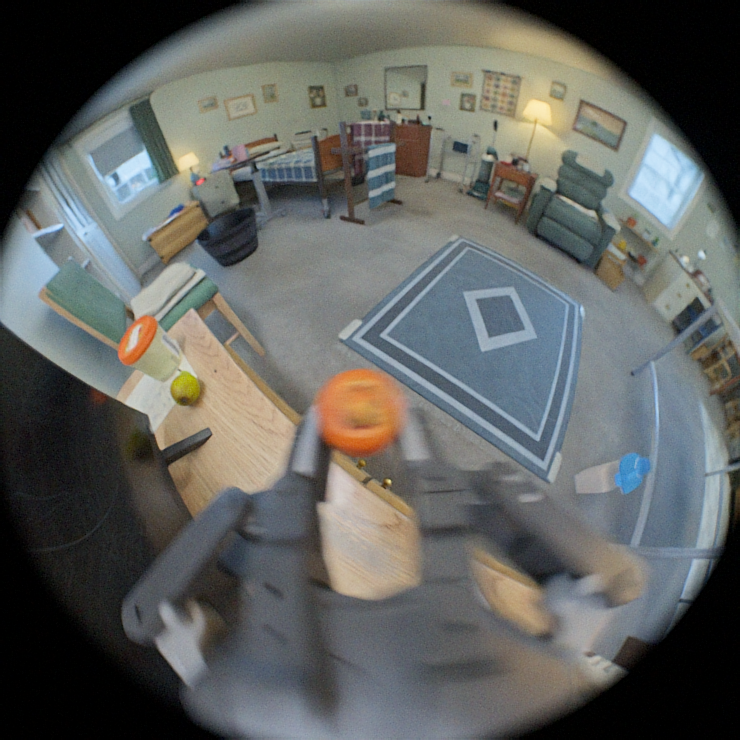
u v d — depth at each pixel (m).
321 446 0.076
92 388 0.146
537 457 0.750
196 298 0.598
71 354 0.254
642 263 1.200
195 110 0.859
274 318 1.156
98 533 0.057
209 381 0.343
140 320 0.288
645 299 1.340
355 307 1.161
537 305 1.157
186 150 1.216
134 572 0.062
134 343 0.259
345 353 1.026
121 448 0.151
